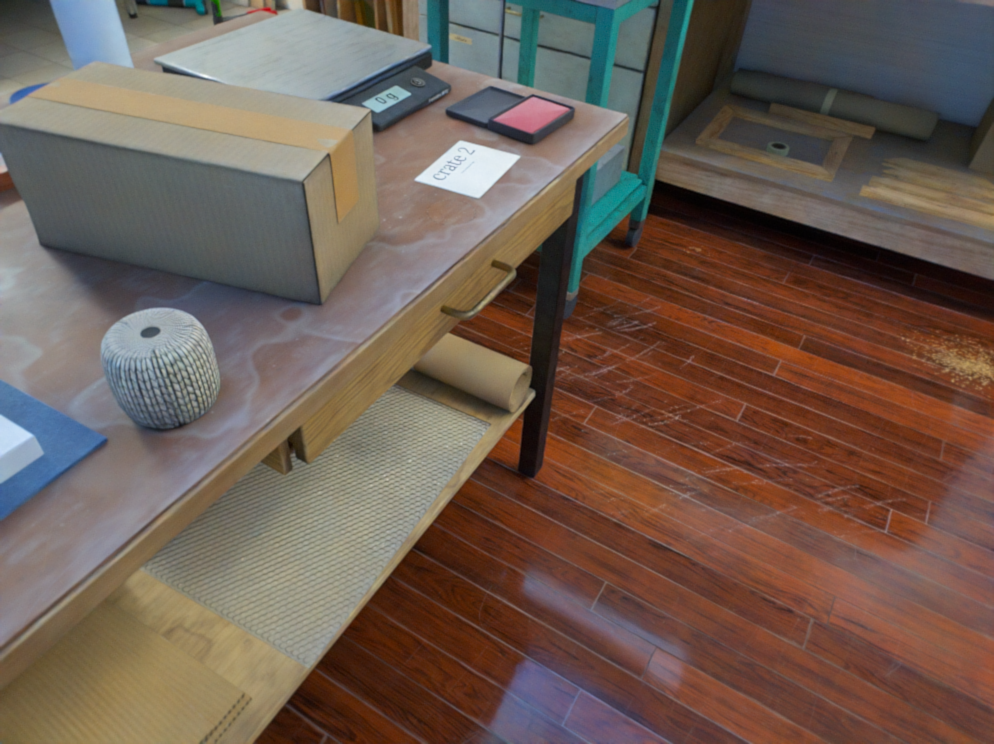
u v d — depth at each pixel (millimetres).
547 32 2136
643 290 2025
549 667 1224
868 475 1570
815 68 2571
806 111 2347
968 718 1202
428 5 1608
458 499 1468
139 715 867
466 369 1283
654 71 2057
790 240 2253
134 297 681
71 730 852
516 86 1094
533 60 2036
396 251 759
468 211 825
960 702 1220
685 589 1344
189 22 3378
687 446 1604
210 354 558
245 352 633
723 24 2466
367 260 744
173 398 539
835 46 2503
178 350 529
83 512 506
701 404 1703
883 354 1870
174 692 887
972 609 1347
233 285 698
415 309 707
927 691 1230
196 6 3454
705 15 2247
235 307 678
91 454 544
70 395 586
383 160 904
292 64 1018
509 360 1286
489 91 1068
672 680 1219
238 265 681
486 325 1879
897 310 2011
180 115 670
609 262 2119
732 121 2352
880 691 1225
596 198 1921
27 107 665
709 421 1664
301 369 621
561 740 1140
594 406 1681
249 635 983
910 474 1577
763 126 2334
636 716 1173
